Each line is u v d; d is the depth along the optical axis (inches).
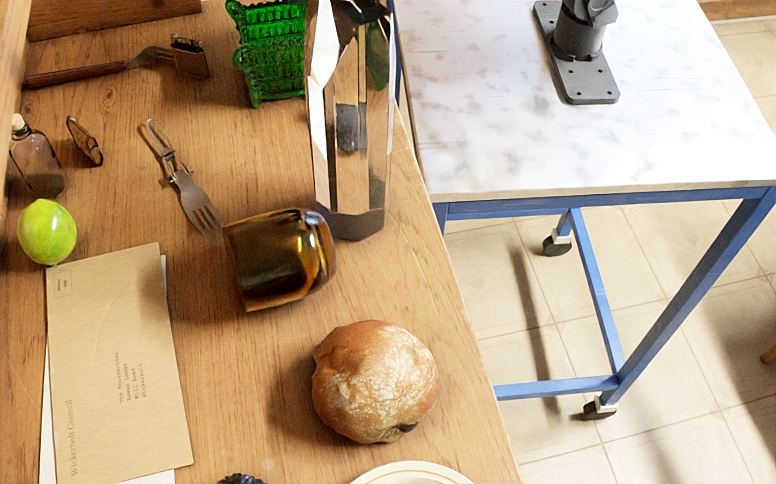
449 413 21.87
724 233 35.19
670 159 30.70
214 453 21.00
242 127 28.81
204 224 25.55
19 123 23.63
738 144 31.35
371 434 20.37
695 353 60.88
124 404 21.68
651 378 59.50
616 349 52.38
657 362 60.39
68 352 22.67
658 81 33.69
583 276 65.51
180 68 30.40
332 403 20.18
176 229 25.81
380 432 20.44
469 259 66.48
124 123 28.94
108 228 25.80
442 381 22.49
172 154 27.83
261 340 23.25
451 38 35.17
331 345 21.18
